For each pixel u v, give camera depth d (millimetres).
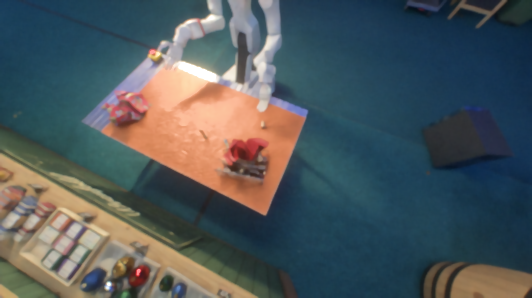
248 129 1116
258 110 1074
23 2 2861
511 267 1484
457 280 1172
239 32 1391
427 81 2339
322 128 2005
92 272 720
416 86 2298
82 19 2715
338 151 1891
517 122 2098
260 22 2781
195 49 2495
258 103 1201
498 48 2648
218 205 1637
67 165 1576
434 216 1639
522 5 2660
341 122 2044
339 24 2805
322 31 2723
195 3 2954
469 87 2312
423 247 1532
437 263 1443
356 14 2926
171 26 2693
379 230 1580
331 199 1682
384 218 1622
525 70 2466
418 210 1658
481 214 1656
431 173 1812
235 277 936
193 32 1096
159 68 1315
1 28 2589
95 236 800
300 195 1691
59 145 1849
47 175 1079
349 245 1525
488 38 2741
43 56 2374
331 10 2957
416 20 2893
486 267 1154
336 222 1599
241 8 1136
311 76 2331
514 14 2770
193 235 1254
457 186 1761
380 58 2502
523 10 2699
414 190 1735
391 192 1722
